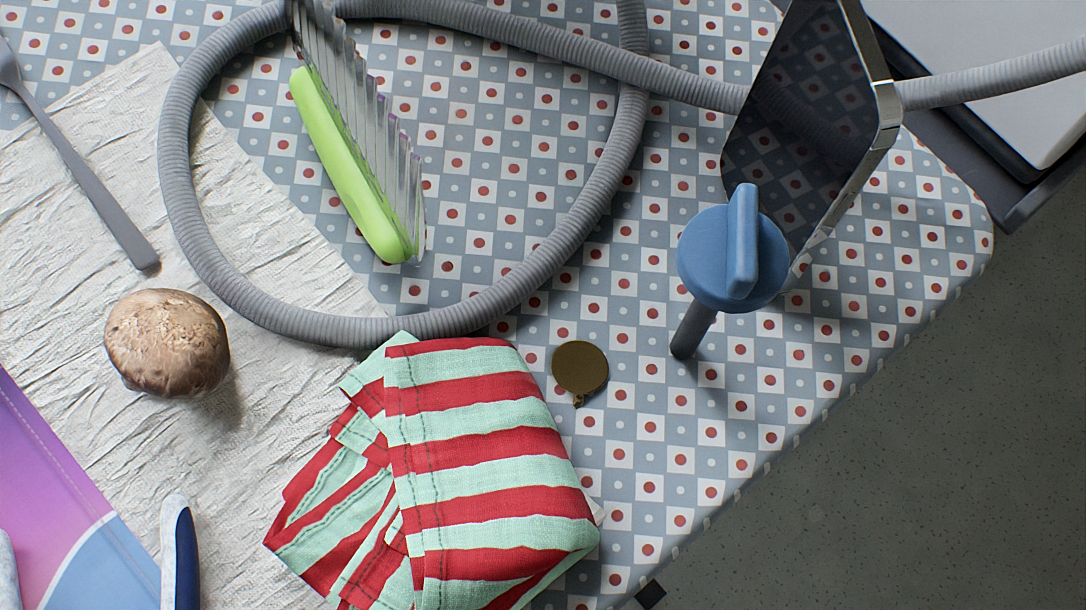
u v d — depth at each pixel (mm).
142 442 495
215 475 493
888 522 1465
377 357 509
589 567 496
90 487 484
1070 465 1518
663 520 507
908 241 570
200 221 524
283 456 499
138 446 494
